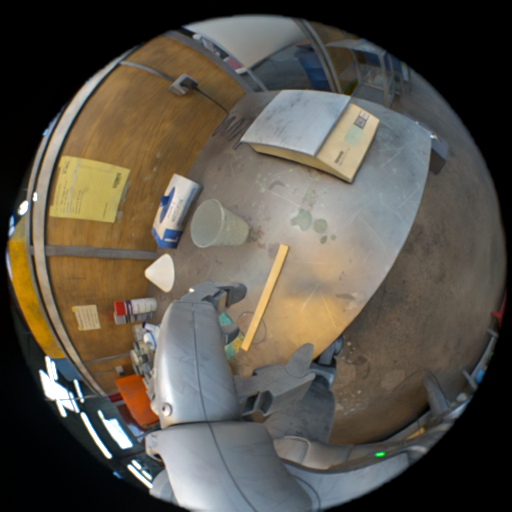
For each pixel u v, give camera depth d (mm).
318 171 259
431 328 574
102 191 300
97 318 490
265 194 322
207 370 53
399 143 153
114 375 733
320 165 231
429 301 617
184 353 55
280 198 303
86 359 448
